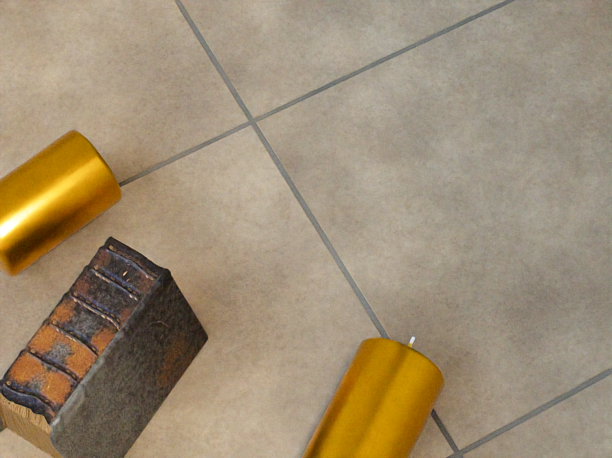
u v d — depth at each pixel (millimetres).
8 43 1331
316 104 1287
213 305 1203
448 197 1239
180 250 1227
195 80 1304
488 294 1197
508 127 1268
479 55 1303
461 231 1224
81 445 1095
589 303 1189
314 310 1197
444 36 1314
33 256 1190
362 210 1237
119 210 1247
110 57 1319
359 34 1319
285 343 1184
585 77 1289
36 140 1282
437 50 1308
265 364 1177
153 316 1118
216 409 1161
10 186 1182
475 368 1168
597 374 1161
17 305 1210
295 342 1184
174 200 1249
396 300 1198
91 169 1191
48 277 1220
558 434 1139
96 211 1208
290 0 1339
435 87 1290
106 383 1097
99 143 1278
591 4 1324
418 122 1274
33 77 1313
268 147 1270
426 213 1233
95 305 1106
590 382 1159
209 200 1248
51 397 1073
